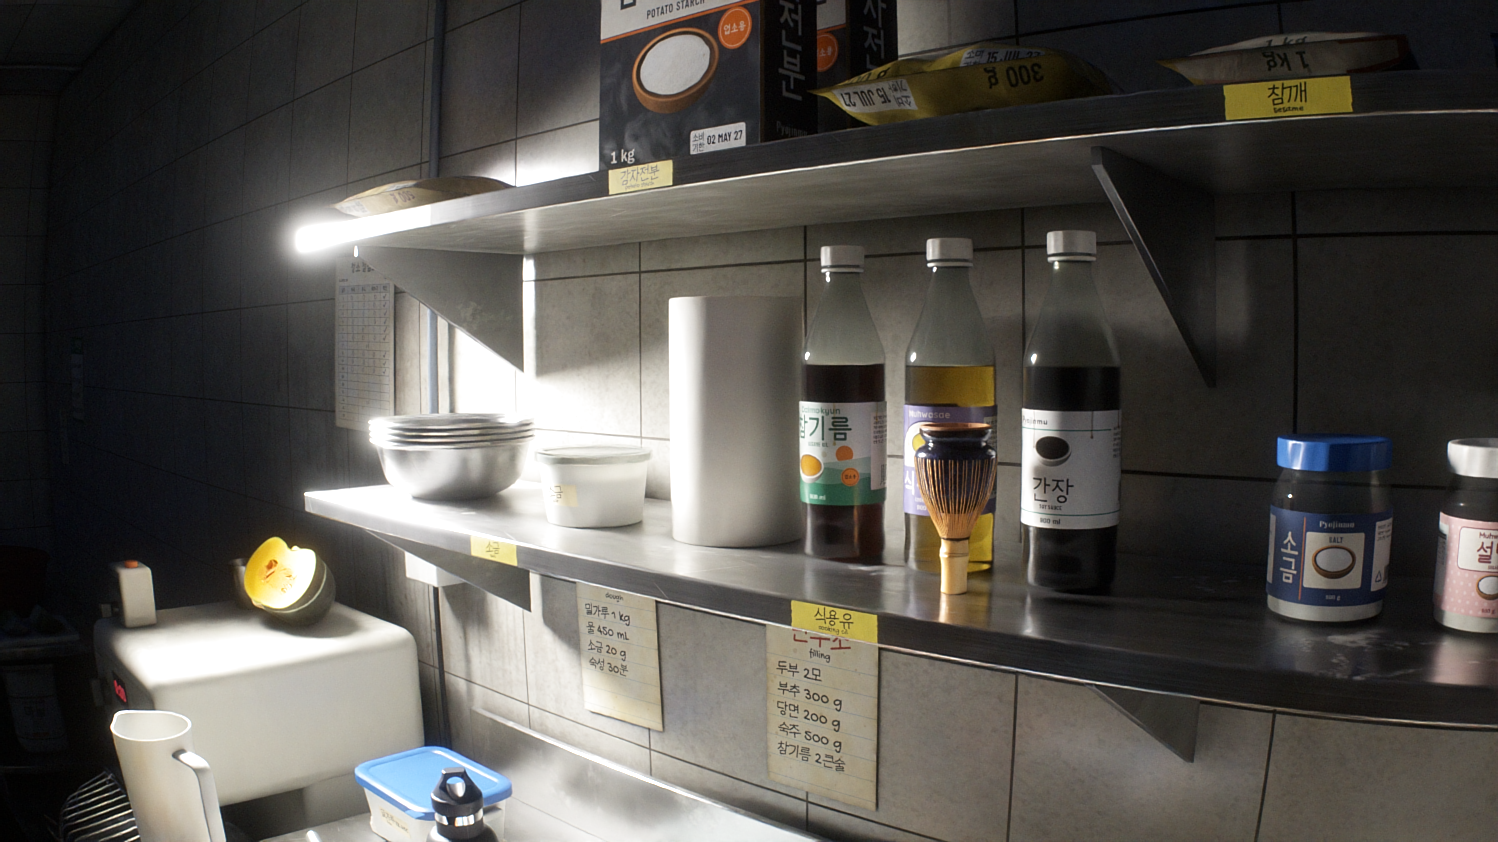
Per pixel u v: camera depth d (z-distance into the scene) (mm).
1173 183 736
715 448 935
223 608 1576
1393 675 500
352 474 1735
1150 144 616
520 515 1109
